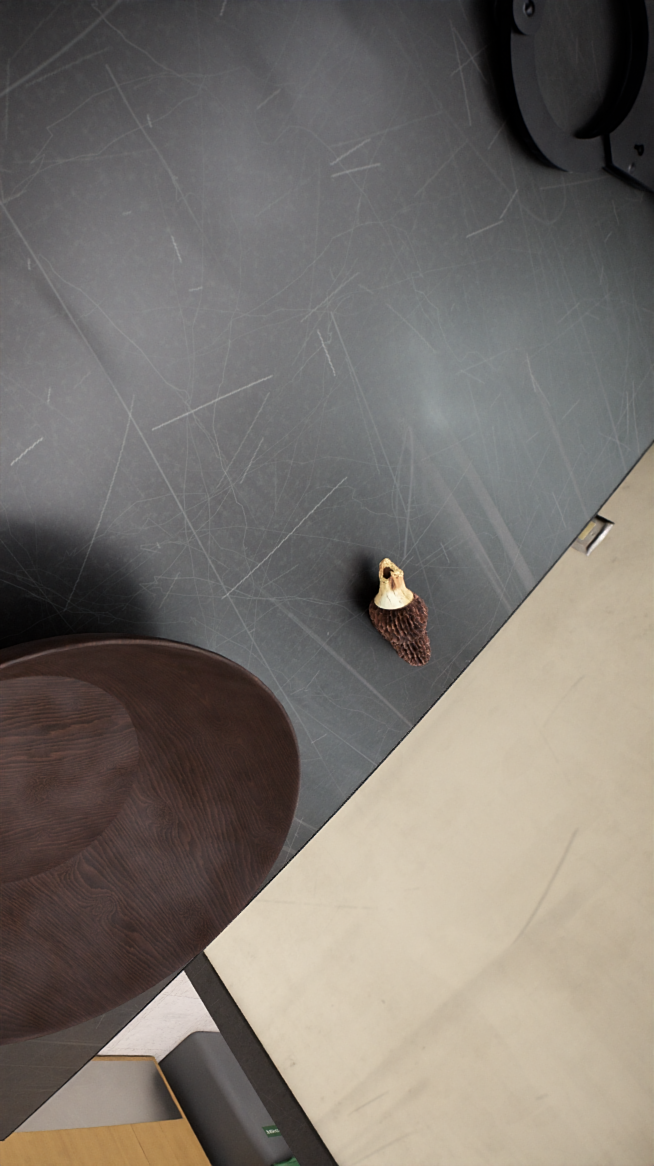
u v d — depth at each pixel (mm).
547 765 955
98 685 245
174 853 289
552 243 209
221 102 149
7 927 286
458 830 1021
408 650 287
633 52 168
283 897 1195
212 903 285
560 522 302
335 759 335
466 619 314
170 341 184
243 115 153
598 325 240
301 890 1176
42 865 290
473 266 204
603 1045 786
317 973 1104
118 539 216
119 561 221
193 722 252
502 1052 871
